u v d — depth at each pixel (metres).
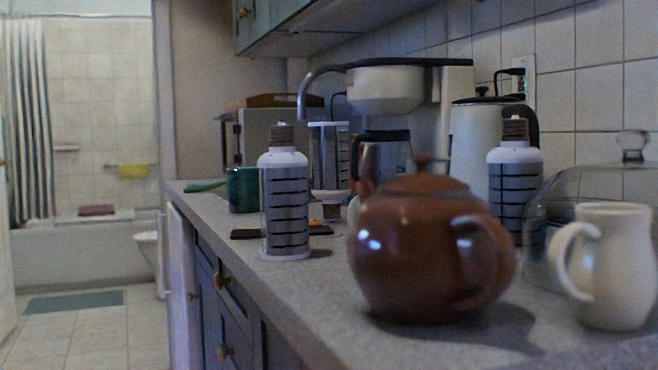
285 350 0.819
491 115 0.972
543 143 1.109
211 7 2.674
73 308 3.826
